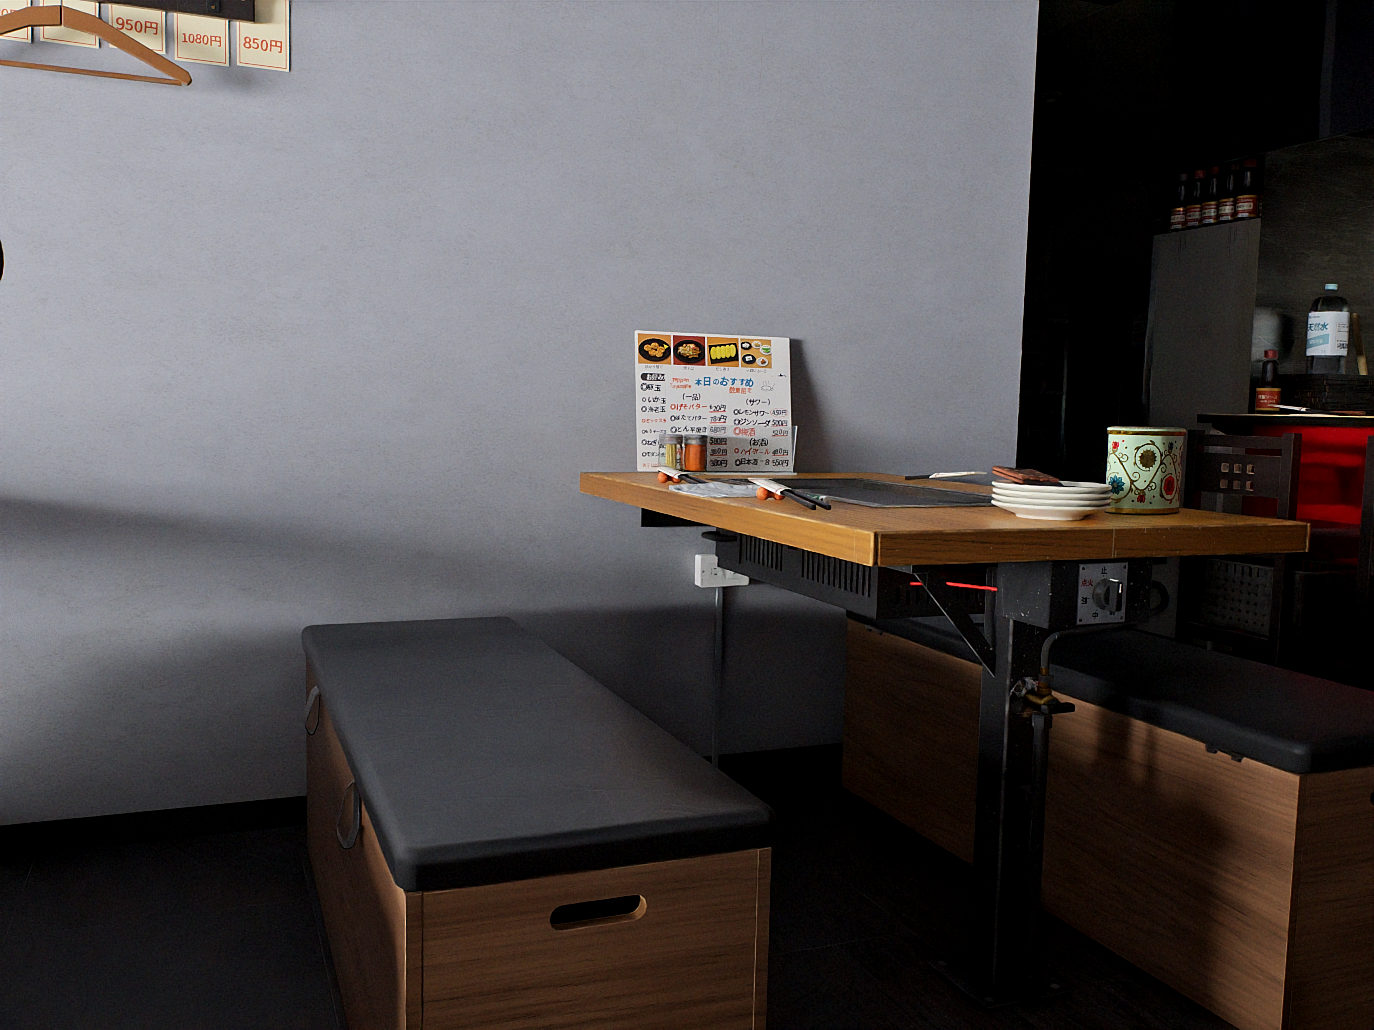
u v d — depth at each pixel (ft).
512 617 8.048
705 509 6.072
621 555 8.304
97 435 6.981
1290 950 5.111
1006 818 5.566
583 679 5.870
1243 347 12.840
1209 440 11.525
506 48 7.665
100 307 6.922
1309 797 5.066
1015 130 9.204
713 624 8.627
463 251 7.686
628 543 8.315
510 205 7.773
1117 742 6.033
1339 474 11.775
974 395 9.297
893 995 5.602
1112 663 6.514
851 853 7.387
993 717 5.601
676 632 8.521
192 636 7.287
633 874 3.885
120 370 6.994
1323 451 11.939
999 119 9.139
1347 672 11.745
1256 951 5.247
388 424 7.611
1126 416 27.454
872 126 8.728
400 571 7.731
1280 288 12.810
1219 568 12.048
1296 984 5.148
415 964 3.633
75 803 7.127
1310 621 10.851
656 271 8.200
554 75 7.800
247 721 7.458
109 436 7.006
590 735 4.847
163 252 7.020
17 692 6.952
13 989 5.464
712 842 3.954
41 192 6.753
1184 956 5.637
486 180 7.698
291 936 6.068
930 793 7.606
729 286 8.418
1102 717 6.131
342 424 7.503
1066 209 29.260
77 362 6.905
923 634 7.608
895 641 7.968
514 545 8.004
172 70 6.803
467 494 7.849
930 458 9.198
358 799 4.604
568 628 8.207
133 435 7.054
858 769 8.447
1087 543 4.961
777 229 8.517
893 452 9.066
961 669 7.274
